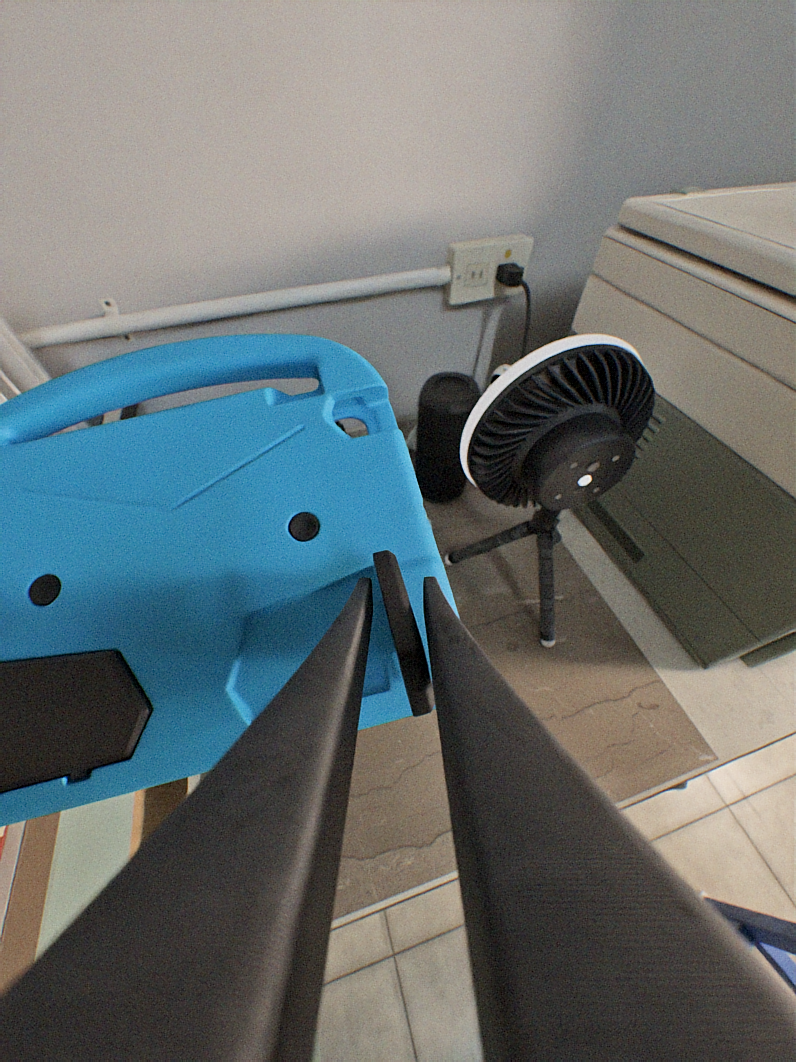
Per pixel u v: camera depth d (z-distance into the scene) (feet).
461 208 1.554
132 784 0.426
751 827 2.601
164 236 1.353
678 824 2.628
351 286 1.606
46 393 0.574
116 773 0.425
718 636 1.226
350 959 2.278
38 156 1.122
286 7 1.046
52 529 0.514
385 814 1.104
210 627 0.477
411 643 0.254
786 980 1.763
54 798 0.419
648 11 1.253
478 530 1.740
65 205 1.219
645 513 1.390
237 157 1.252
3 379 1.037
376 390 0.587
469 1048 2.052
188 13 1.006
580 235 1.777
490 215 1.605
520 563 1.624
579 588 1.541
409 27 1.139
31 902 0.662
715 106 1.522
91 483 0.533
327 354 0.589
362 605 0.278
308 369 0.616
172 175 1.240
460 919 2.373
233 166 1.266
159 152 1.191
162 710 0.449
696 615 1.287
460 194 1.515
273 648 0.479
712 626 1.238
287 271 1.550
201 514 0.518
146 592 0.490
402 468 0.536
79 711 0.441
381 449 0.543
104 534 0.512
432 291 1.783
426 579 0.330
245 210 1.363
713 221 0.993
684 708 1.257
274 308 1.590
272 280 1.559
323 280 1.614
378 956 2.283
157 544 0.507
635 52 1.326
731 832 2.589
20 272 1.310
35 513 0.521
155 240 1.354
